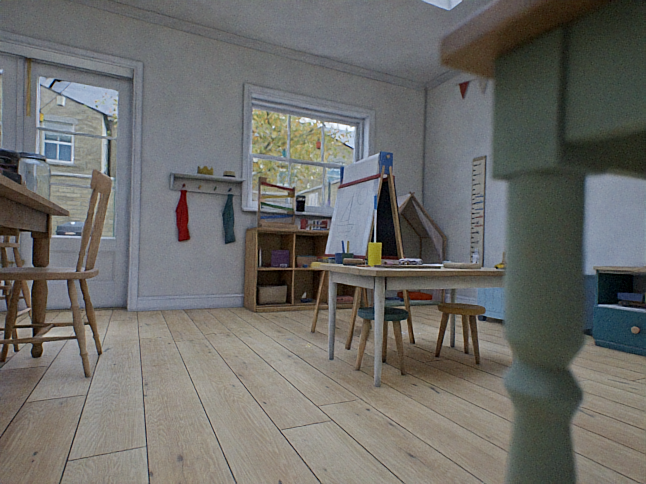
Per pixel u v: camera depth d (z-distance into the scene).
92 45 3.409
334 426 1.315
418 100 4.895
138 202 3.538
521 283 0.338
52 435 1.223
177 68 3.697
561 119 0.313
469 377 1.880
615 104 0.280
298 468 1.061
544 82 0.323
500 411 1.485
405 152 4.815
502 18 0.318
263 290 3.681
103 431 1.251
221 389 1.632
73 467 1.051
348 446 1.185
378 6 3.372
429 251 4.752
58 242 3.505
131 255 3.521
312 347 2.367
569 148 0.317
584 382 1.867
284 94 4.124
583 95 0.300
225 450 1.146
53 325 2.002
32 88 3.428
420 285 1.794
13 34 3.167
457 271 1.835
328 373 1.875
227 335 2.639
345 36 3.844
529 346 0.332
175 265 3.691
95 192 1.768
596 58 0.293
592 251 3.117
